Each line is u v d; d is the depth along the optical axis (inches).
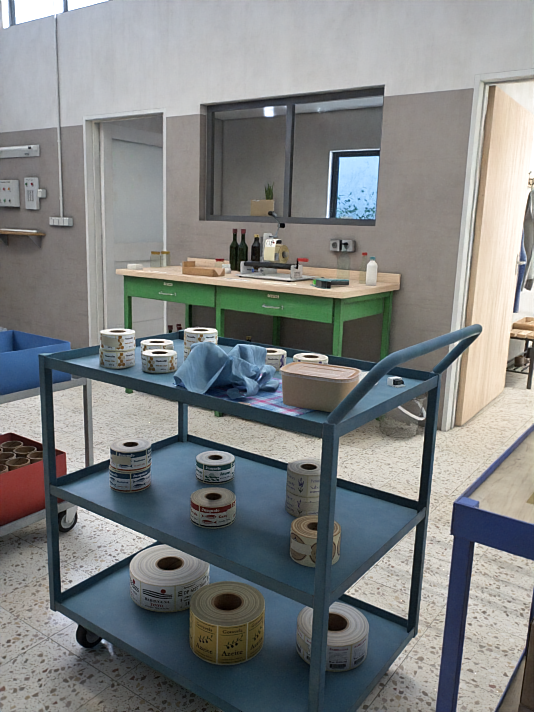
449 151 143.88
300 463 65.98
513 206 171.65
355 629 64.49
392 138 151.25
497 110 145.44
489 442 148.33
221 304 153.60
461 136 141.82
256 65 170.24
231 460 72.61
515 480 40.33
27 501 92.27
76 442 139.29
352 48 153.62
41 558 91.72
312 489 63.29
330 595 49.43
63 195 225.44
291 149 172.14
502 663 72.73
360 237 160.18
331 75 157.94
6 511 89.60
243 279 153.29
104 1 203.60
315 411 52.43
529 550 33.62
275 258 159.48
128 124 305.17
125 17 195.08
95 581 76.53
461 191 143.70
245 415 50.26
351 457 135.78
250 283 145.99
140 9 191.04
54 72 218.10
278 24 164.43
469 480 125.46
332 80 158.00
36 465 92.62
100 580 76.95
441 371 62.30
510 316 188.22
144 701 65.20
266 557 56.41
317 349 172.90
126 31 195.73
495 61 135.29
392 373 66.06
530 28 130.41
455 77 140.61
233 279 151.88
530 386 199.02
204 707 64.67
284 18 163.14
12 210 244.60
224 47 175.38
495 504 36.70
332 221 167.76
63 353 67.68
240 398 55.24
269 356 65.64
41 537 97.70
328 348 170.80
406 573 90.97
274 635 67.77
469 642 76.23
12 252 248.89
